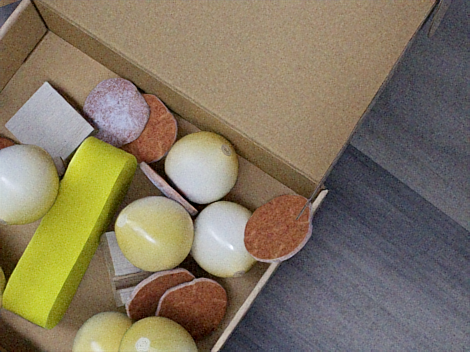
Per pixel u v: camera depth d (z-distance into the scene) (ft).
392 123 3.367
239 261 3.059
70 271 2.977
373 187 3.324
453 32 3.432
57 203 3.017
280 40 2.772
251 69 2.877
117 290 3.137
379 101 3.383
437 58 3.413
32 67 3.403
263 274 3.262
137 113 3.283
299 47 2.755
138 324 2.885
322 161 2.944
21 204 2.842
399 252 3.281
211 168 3.096
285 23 2.732
